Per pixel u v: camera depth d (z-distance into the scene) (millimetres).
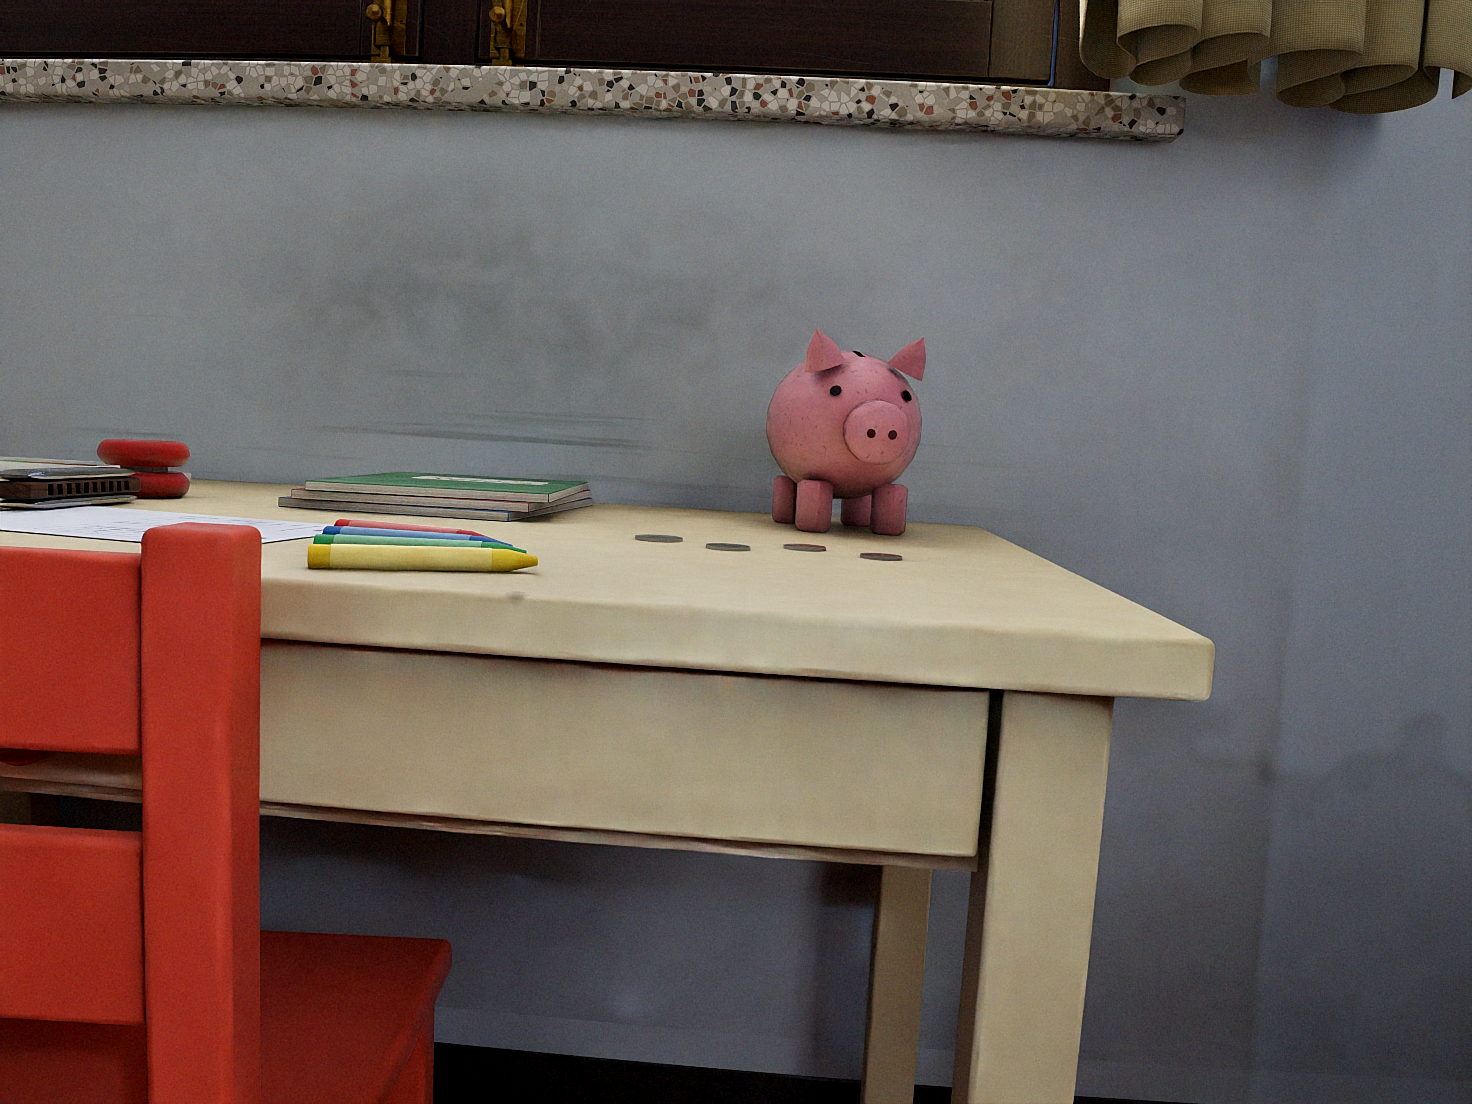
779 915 932
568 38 970
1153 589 890
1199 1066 924
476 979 953
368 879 950
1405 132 847
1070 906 391
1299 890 905
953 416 887
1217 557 885
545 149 886
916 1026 855
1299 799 899
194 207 906
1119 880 913
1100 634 358
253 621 346
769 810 396
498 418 908
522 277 896
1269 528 881
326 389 914
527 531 600
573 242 891
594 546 540
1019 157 866
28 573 330
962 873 920
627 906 939
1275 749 896
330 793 404
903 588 444
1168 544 886
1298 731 894
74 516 532
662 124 879
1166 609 891
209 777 331
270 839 952
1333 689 889
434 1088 959
